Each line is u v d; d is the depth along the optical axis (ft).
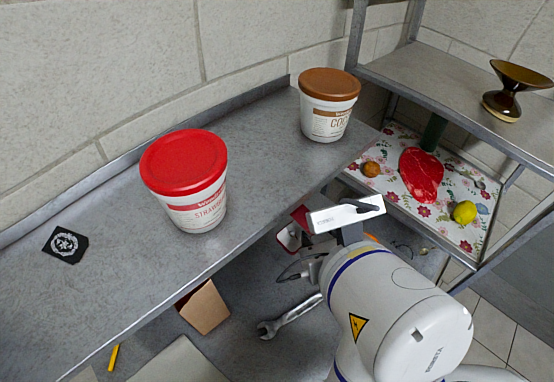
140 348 1.841
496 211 2.629
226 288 2.269
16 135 0.909
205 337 1.967
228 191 1.381
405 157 3.150
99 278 1.023
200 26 1.328
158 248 1.149
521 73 1.672
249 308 2.156
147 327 1.973
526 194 2.989
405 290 0.680
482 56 2.631
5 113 0.839
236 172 1.470
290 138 1.670
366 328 0.671
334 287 0.905
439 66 2.332
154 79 1.330
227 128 1.729
